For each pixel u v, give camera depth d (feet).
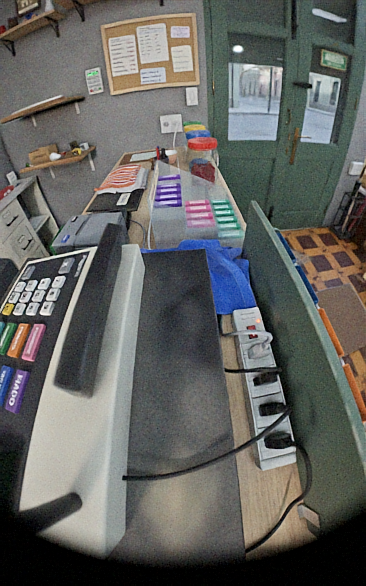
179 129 4.280
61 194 5.315
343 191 5.504
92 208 2.389
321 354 0.535
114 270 0.777
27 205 5.212
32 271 1.027
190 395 0.625
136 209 2.364
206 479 0.372
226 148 4.722
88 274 0.607
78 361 0.396
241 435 0.667
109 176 3.168
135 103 3.969
